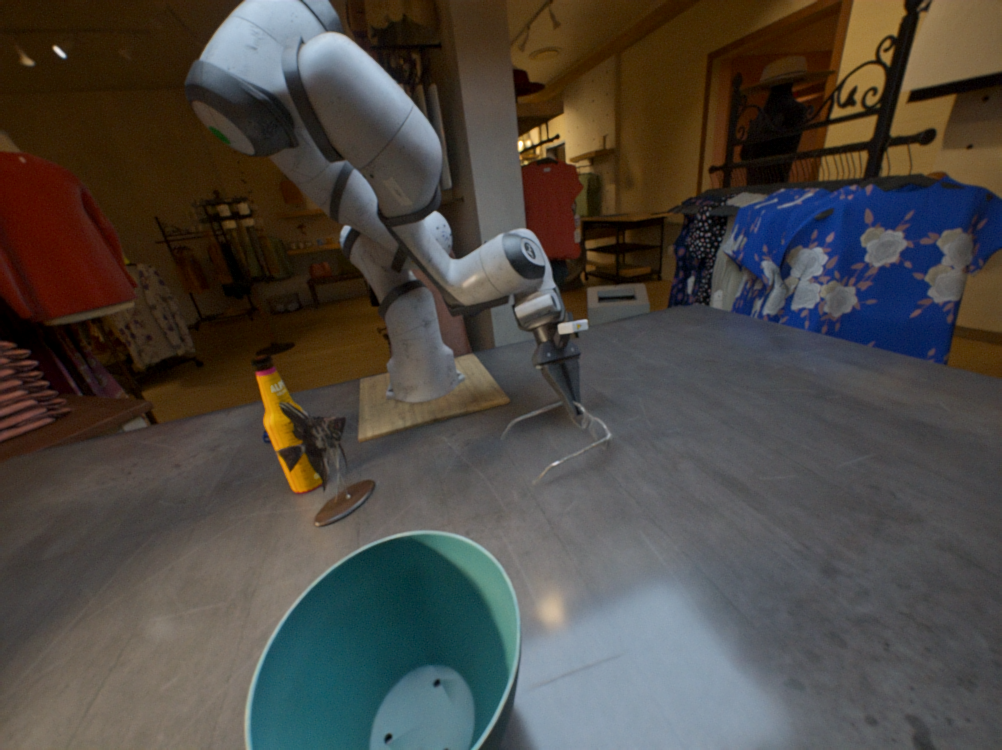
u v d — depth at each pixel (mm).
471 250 2249
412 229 571
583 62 5724
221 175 5804
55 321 1685
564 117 6788
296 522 564
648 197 5284
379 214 560
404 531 522
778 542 440
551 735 308
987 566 389
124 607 468
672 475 558
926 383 696
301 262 6519
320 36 418
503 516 525
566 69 6167
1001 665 317
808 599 379
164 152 5585
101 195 5536
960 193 1089
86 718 363
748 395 730
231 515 596
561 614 394
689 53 4204
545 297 638
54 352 2166
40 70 4434
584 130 6184
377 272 776
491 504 548
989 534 420
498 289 645
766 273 1372
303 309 6500
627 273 5106
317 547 515
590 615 389
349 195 631
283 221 6242
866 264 1191
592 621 384
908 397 664
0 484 767
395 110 451
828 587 388
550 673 347
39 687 394
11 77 4522
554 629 381
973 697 301
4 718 372
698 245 1763
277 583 471
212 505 624
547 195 2634
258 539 542
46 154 5236
